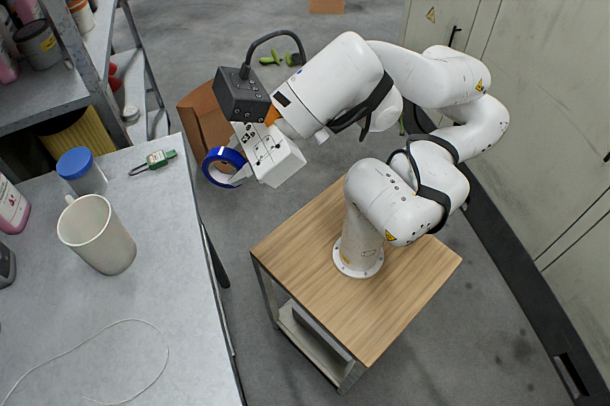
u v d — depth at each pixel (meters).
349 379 0.948
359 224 0.685
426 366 1.336
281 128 0.438
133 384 0.554
